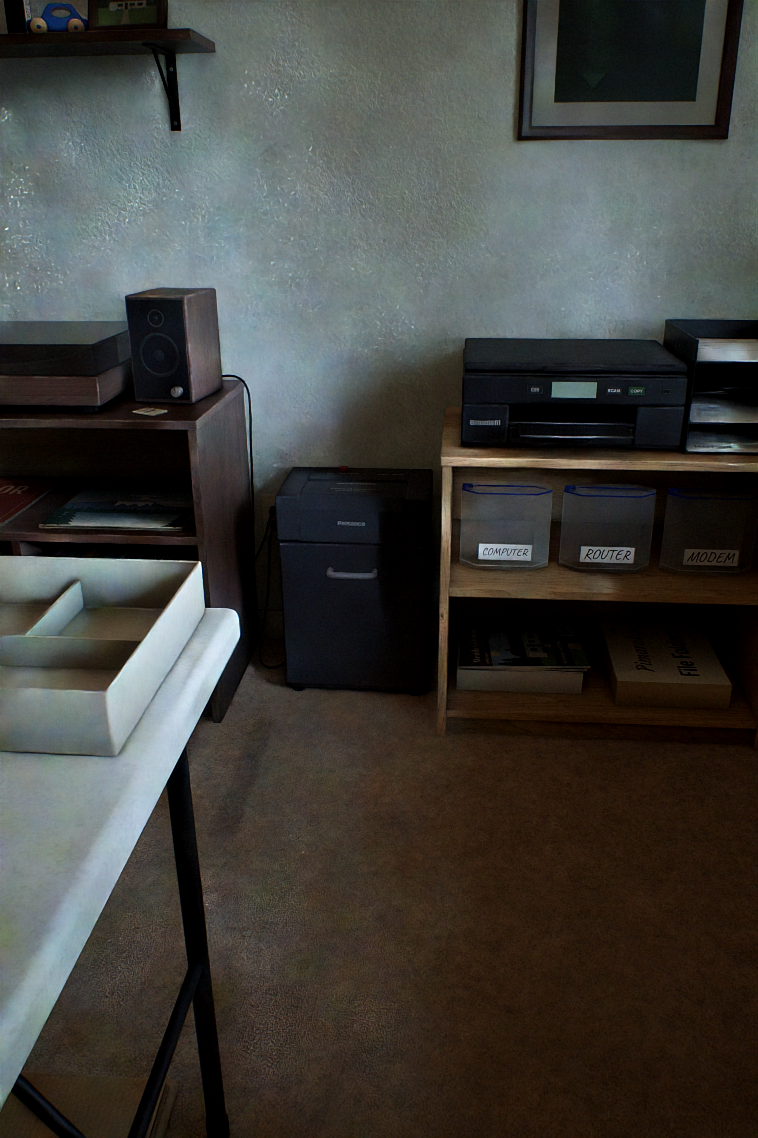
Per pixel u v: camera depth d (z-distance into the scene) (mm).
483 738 2009
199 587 873
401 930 1488
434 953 1442
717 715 1959
